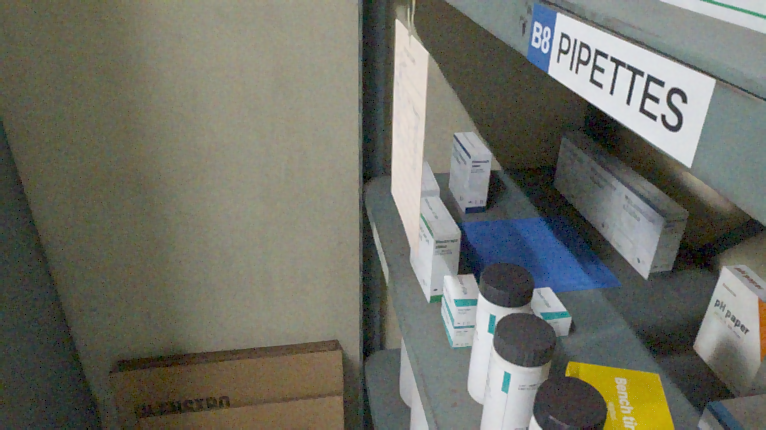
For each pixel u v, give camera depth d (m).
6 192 0.789
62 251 0.913
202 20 0.780
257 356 1.042
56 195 0.866
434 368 0.550
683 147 0.158
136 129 0.837
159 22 0.772
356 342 1.109
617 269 0.699
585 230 0.777
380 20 0.793
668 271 0.682
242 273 0.989
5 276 0.771
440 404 0.512
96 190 0.872
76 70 0.784
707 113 0.149
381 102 0.851
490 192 0.867
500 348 0.405
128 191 0.882
